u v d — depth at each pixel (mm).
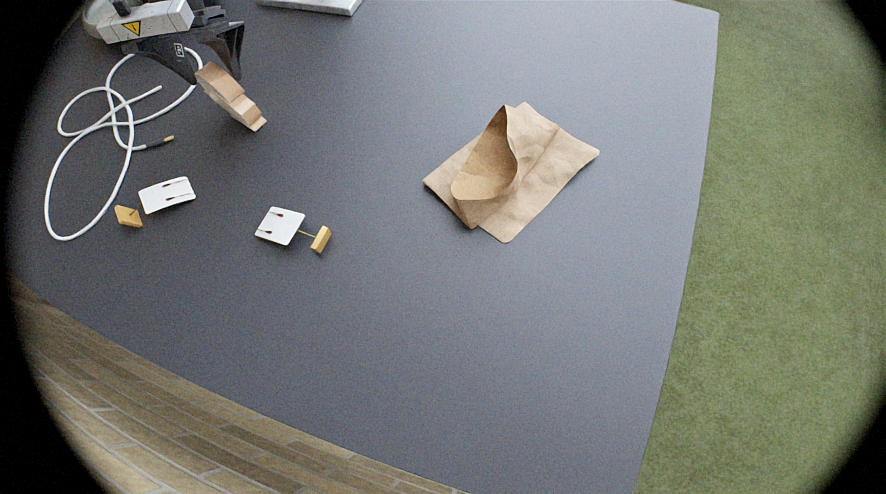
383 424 420
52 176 559
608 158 525
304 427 421
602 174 516
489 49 603
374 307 467
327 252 494
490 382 431
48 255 512
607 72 578
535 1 639
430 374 437
